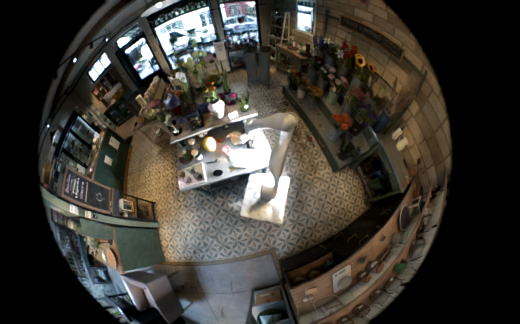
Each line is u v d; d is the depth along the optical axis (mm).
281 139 653
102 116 1561
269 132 2082
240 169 1061
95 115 1334
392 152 812
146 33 1516
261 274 1158
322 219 1381
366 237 631
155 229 1465
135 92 2143
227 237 1443
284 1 1373
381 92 768
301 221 1423
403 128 639
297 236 1341
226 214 1587
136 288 561
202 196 1731
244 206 1007
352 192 1449
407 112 556
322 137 1699
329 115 1699
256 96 2537
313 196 1544
